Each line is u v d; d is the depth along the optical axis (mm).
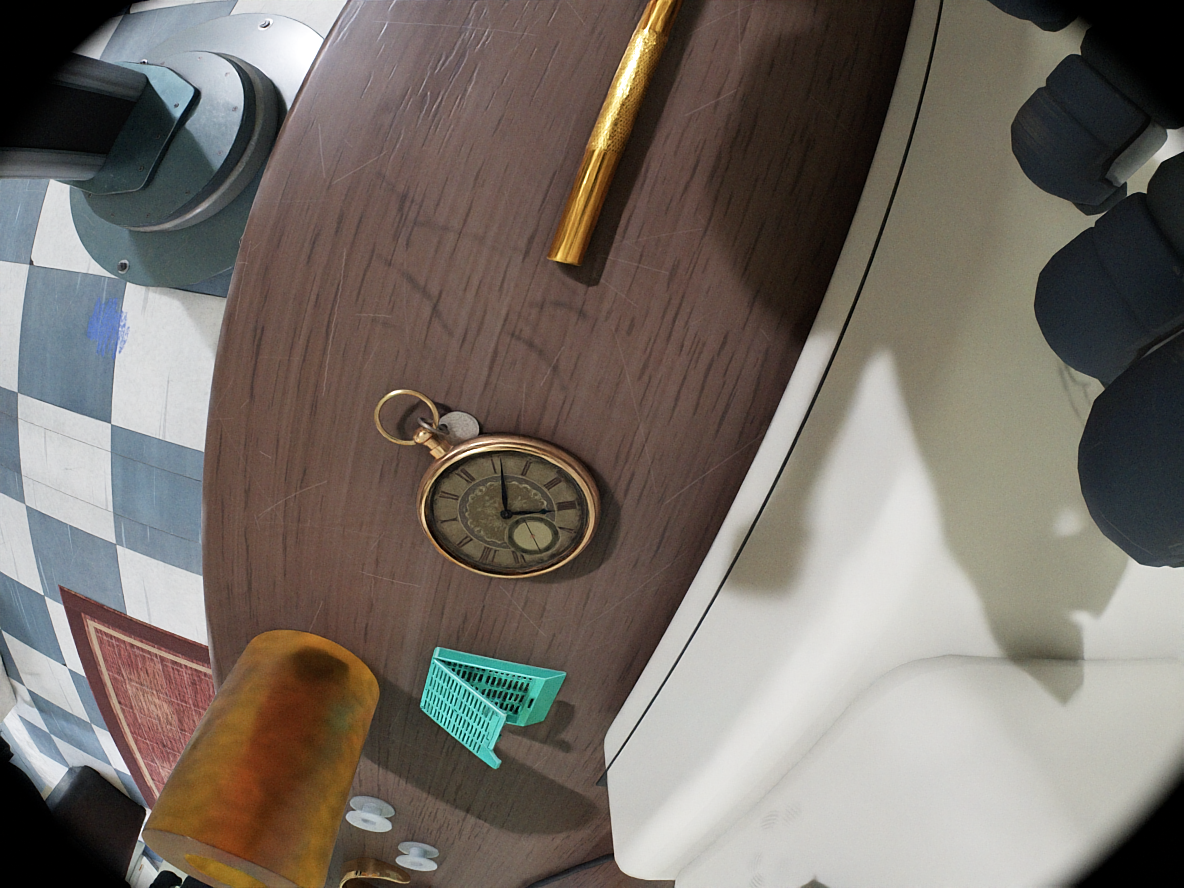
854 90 127
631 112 123
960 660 95
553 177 136
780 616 113
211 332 845
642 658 191
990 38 74
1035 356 77
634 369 155
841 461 110
